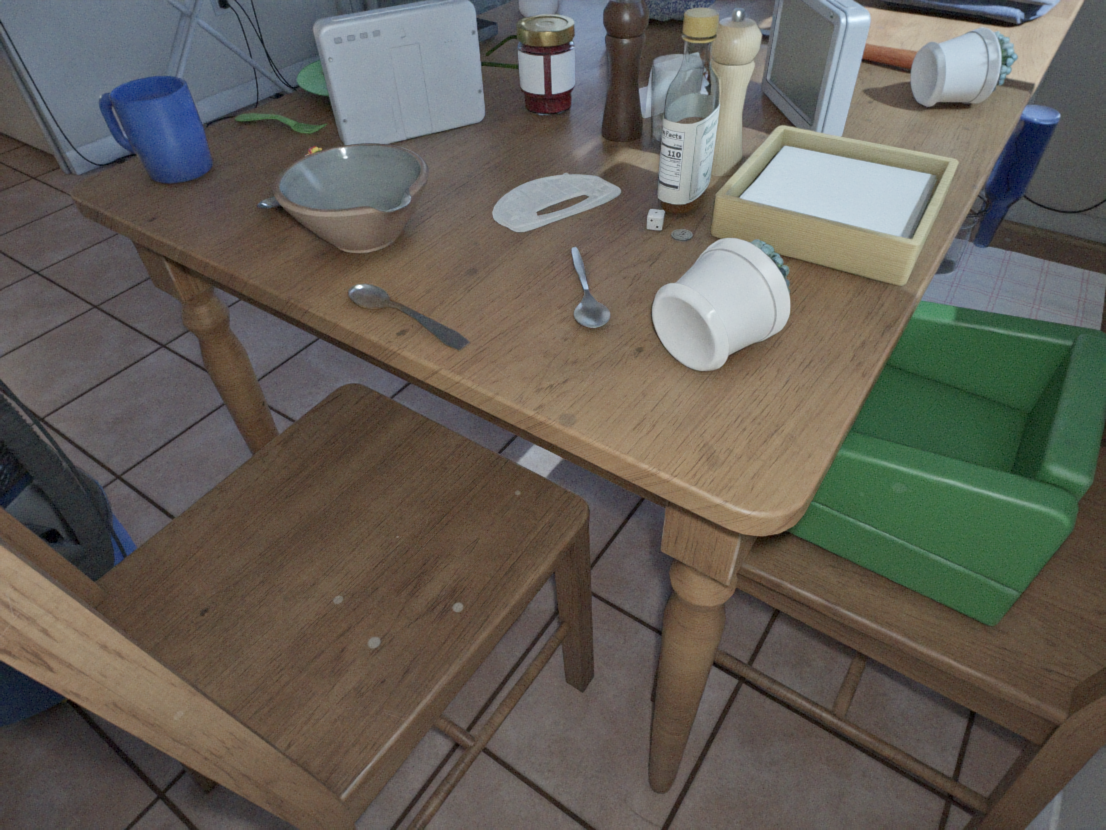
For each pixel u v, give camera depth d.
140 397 1.692
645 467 0.501
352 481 0.886
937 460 0.658
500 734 1.104
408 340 0.610
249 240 0.738
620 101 0.855
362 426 0.955
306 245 0.728
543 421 0.539
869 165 0.755
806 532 0.784
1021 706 0.678
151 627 0.748
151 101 0.767
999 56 0.869
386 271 0.689
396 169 0.737
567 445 0.539
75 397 1.700
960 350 0.833
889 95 0.966
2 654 0.307
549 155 0.863
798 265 0.676
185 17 2.466
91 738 1.117
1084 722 0.645
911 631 0.720
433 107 0.895
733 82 0.744
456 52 0.867
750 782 1.044
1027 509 0.608
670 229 0.730
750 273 0.529
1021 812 0.776
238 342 1.025
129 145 0.849
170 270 0.883
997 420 0.826
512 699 0.933
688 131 0.678
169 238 0.746
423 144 0.896
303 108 0.993
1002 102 0.938
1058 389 0.709
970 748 1.069
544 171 0.832
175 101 0.783
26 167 2.625
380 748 0.653
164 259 0.871
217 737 0.447
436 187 0.811
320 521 0.842
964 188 0.774
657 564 1.317
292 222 0.763
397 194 0.735
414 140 0.905
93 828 1.025
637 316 0.625
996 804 0.793
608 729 1.105
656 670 1.061
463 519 0.838
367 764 0.643
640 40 0.810
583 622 1.003
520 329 0.617
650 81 0.899
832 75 0.801
